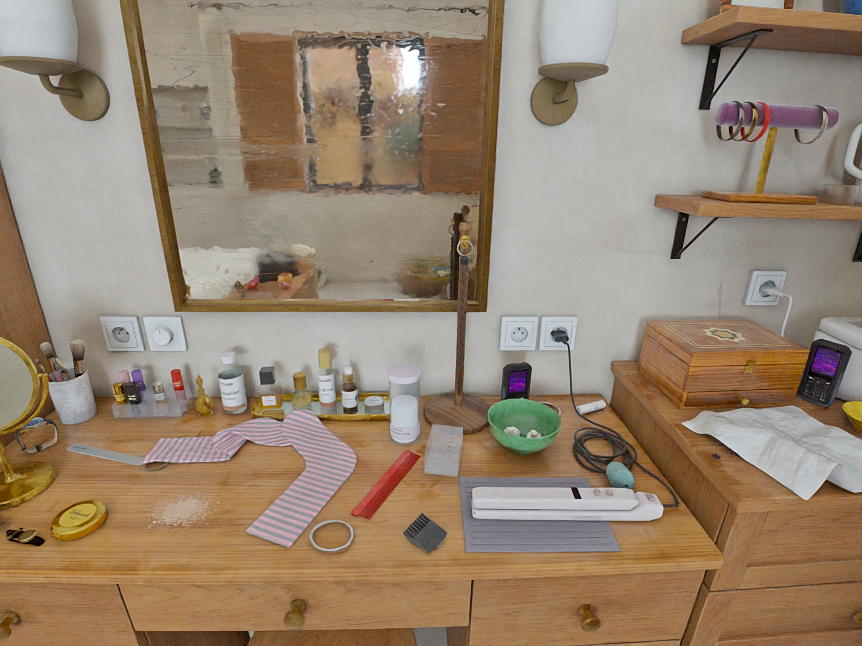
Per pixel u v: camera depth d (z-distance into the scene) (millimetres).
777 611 747
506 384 934
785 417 807
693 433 775
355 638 824
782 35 730
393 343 1013
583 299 996
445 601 667
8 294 864
